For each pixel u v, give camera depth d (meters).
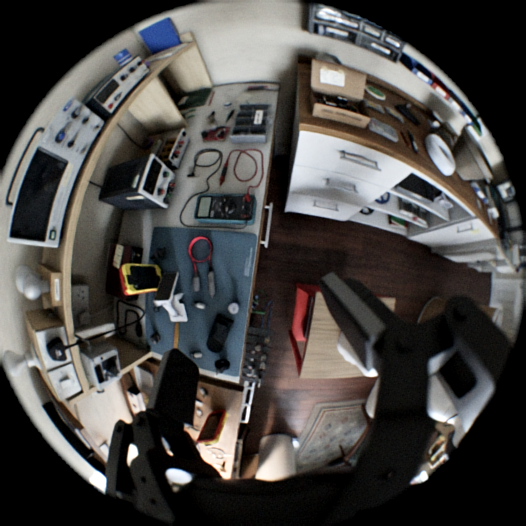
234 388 0.536
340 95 0.308
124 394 0.578
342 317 0.053
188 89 0.551
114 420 0.434
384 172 0.464
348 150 0.428
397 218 1.018
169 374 0.064
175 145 0.479
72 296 0.353
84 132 0.151
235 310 0.476
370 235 1.191
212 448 0.524
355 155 0.440
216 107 0.557
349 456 0.832
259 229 0.528
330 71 0.236
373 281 1.182
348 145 0.404
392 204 0.827
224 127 0.528
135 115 0.411
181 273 0.546
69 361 0.189
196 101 0.556
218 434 0.385
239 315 0.526
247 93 0.547
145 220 0.568
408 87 0.224
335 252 1.218
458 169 0.269
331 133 0.368
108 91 0.132
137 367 0.530
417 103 0.279
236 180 0.538
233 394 0.524
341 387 1.179
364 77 0.210
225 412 0.505
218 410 0.526
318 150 0.476
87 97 0.115
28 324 0.108
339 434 1.142
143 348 0.557
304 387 1.213
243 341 0.523
